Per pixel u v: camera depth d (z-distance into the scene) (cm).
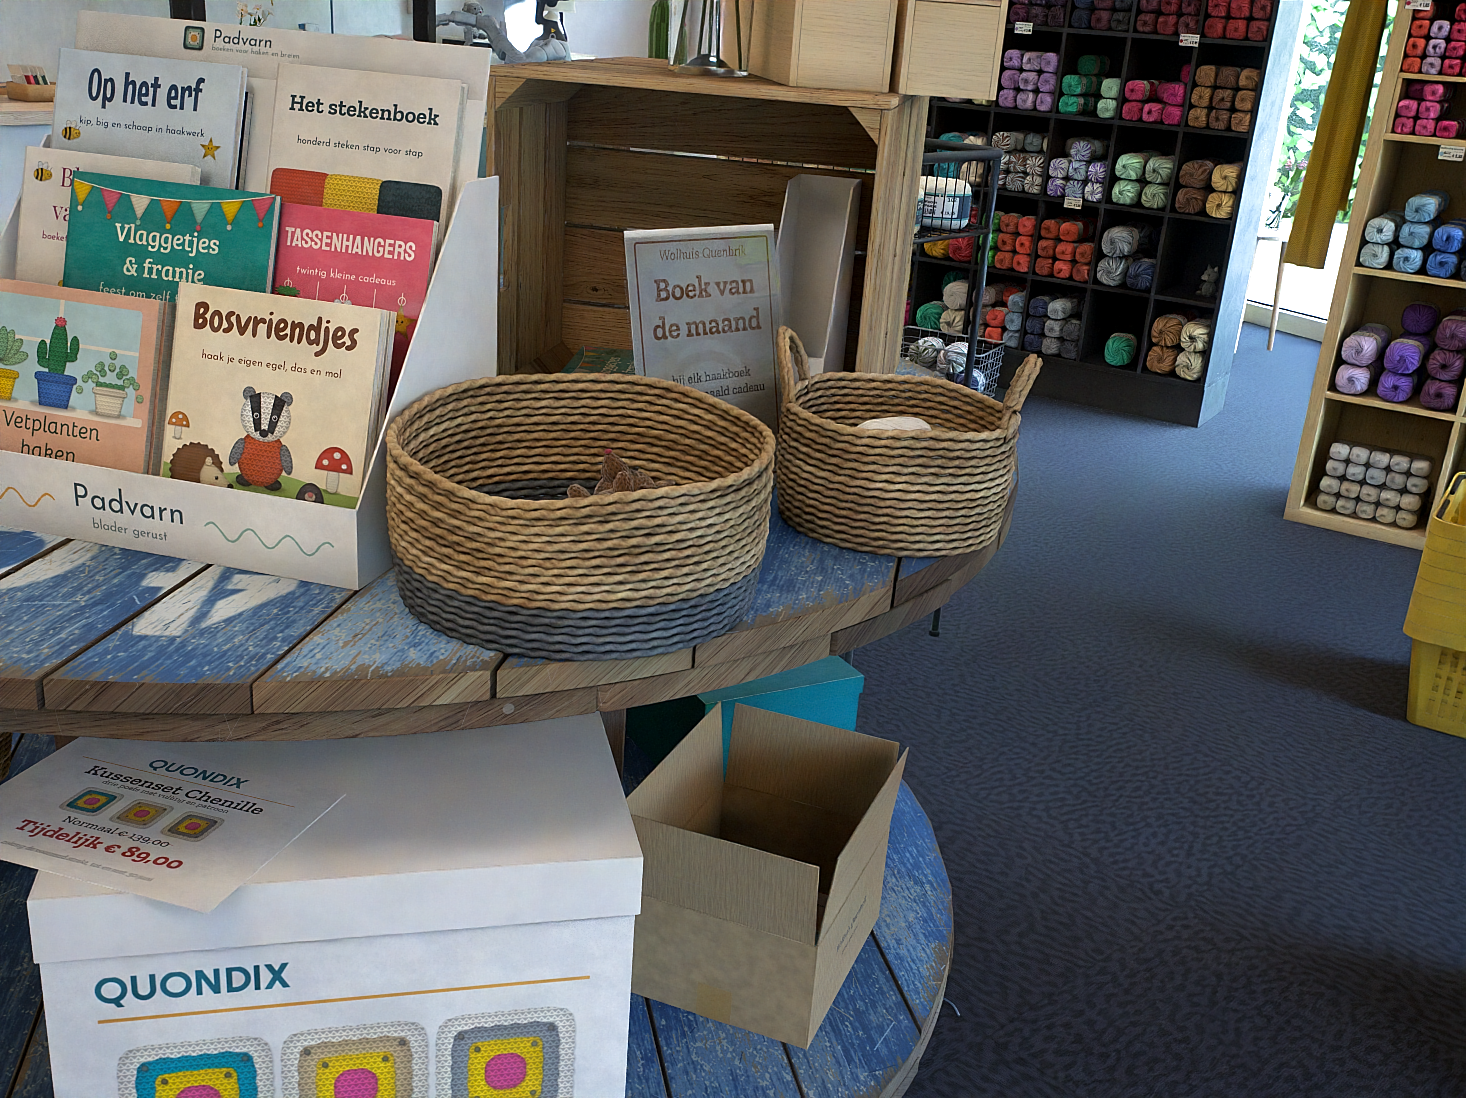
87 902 121.7
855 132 193.0
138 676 113.3
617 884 133.3
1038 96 511.9
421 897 129.0
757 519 127.5
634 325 153.5
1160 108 491.7
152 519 135.5
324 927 127.8
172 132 146.5
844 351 200.6
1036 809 254.1
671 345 157.0
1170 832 250.2
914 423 157.7
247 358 135.3
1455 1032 204.8
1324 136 404.8
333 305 132.9
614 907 134.1
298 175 145.3
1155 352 514.2
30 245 147.2
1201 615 345.9
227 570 134.4
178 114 146.2
